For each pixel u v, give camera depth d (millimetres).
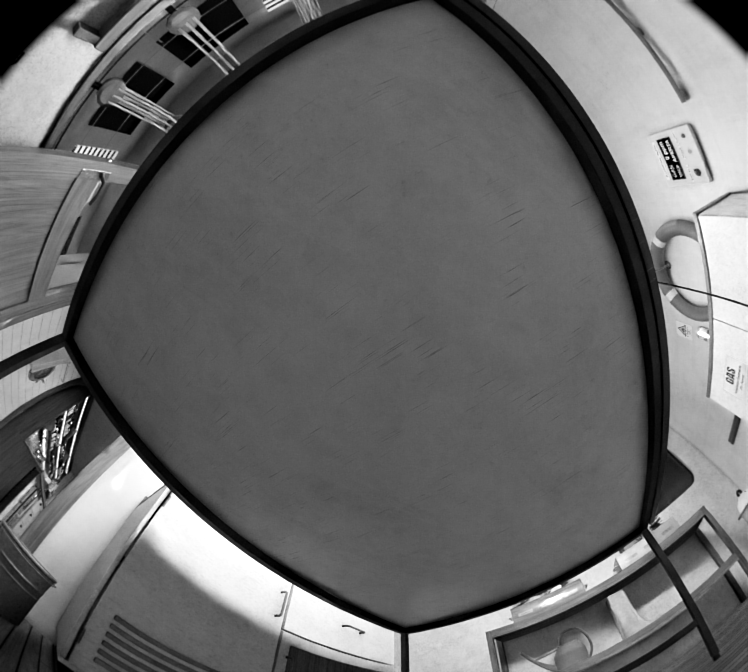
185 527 677
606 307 413
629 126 629
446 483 585
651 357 418
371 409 510
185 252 386
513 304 424
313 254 398
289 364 476
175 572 548
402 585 803
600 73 482
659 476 579
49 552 367
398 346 460
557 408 504
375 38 217
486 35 188
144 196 327
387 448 546
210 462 584
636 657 583
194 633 459
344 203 365
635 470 593
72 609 261
